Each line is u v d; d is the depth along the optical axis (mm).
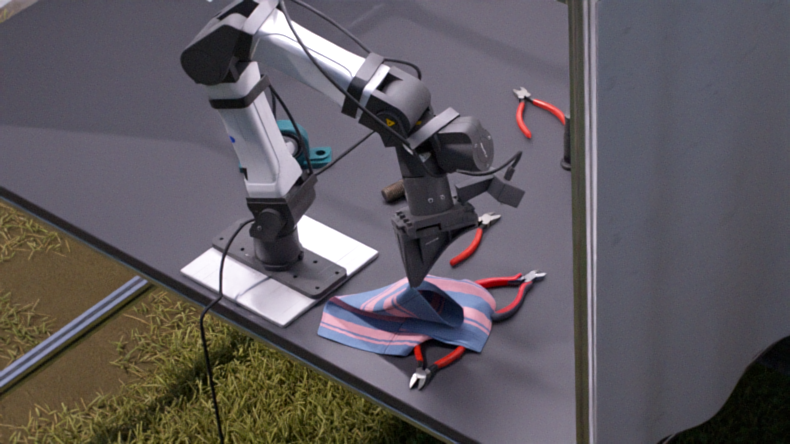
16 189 3176
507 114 3239
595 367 2475
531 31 3406
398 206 3085
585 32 2147
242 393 4036
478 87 3298
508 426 2725
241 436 3944
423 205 2743
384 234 3038
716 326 2605
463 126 2681
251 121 2802
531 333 2857
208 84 2757
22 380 3881
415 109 2687
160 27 3485
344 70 2687
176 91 3343
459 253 2995
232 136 2834
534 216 3047
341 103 2708
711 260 2519
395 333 2865
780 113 2529
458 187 2765
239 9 2734
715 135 2392
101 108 3321
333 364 2837
